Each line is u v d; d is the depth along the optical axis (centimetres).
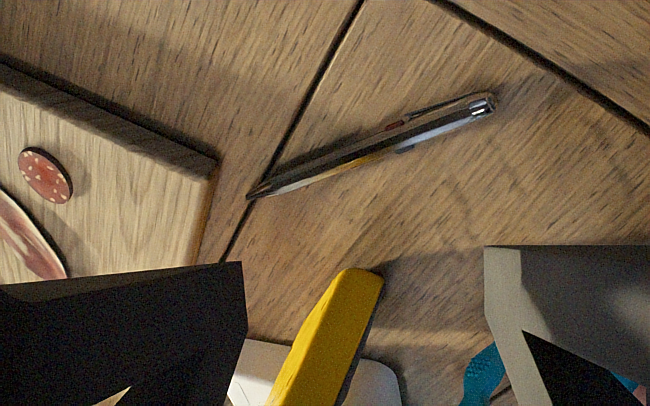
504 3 24.9
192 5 29.1
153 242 38.6
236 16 28.9
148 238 38.5
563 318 7.0
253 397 45.1
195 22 29.7
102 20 31.1
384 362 43.3
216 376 8.9
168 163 34.0
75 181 37.0
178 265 39.4
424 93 28.8
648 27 23.5
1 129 36.0
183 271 8.3
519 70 26.6
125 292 6.5
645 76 24.9
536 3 24.4
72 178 36.9
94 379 5.8
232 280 9.8
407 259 36.1
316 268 38.8
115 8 30.4
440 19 26.2
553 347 8.2
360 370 42.7
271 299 42.1
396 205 33.7
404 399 45.7
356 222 35.3
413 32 27.0
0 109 34.8
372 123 30.7
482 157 30.2
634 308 5.3
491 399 43.2
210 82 31.9
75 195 37.9
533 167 29.7
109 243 40.1
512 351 8.9
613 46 24.6
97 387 5.8
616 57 24.8
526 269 8.2
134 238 38.9
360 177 33.1
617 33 24.1
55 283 6.8
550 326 7.4
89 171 36.0
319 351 32.9
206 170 34.2
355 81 29.4
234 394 45.7
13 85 33.9
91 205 38.1
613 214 30.0
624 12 23.5
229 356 9.5
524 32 25.4
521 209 31.5
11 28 33.1
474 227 33.1
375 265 37.1
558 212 30.9
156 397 8.0
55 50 33.3
